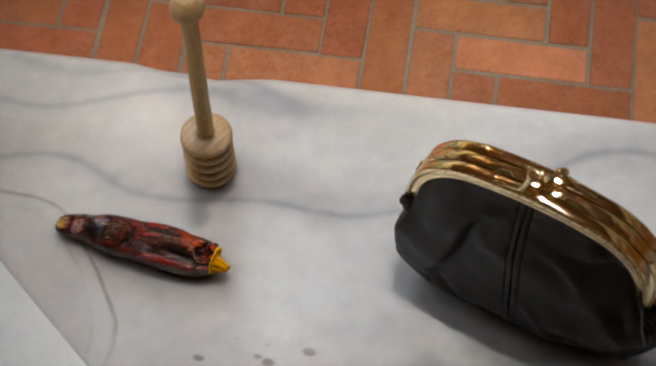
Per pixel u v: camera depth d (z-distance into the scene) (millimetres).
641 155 636
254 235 620
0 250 618
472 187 545
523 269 556
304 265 613
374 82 1739
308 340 597
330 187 630
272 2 1796
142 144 642
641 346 556
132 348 596
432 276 592
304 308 604
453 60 1754
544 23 1776
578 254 540
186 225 623
